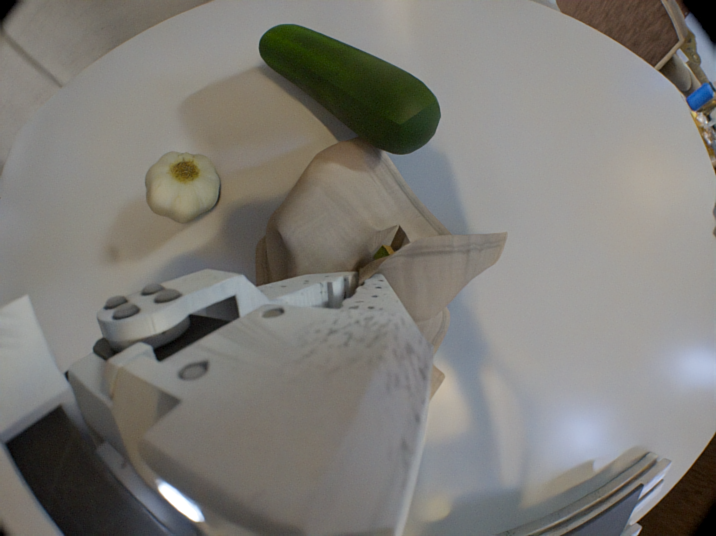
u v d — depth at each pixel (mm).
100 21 231
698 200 155
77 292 170
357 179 136
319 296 97
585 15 701
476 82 176
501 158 167
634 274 153
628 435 136
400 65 179
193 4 306
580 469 138
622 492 105
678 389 134
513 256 160
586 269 156
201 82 187
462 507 141
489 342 155
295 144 174
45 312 171
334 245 111
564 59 180
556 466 140
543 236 160
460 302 158
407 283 112
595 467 136
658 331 146
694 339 138
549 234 160
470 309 158
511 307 156
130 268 170
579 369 149
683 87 428
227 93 183
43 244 180
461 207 165
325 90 140
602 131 168
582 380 148
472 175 167
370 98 122
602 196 162
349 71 127
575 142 168
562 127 169
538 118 171
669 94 177
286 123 176
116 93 196
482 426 149
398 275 111
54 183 188
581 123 170
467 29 184
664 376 139
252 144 175
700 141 165
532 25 187
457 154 169
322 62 135
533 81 175
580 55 181
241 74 185
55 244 178
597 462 137
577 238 159
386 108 119
